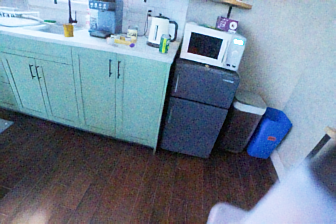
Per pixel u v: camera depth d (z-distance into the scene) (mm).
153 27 1207
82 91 1357
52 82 1354
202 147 1555
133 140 1546
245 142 1705
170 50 1264
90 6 1166
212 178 1486
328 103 1191
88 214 1049
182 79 1243
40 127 1611
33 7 1607
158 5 1460
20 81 1401
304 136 1384
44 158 1330
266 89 1729
